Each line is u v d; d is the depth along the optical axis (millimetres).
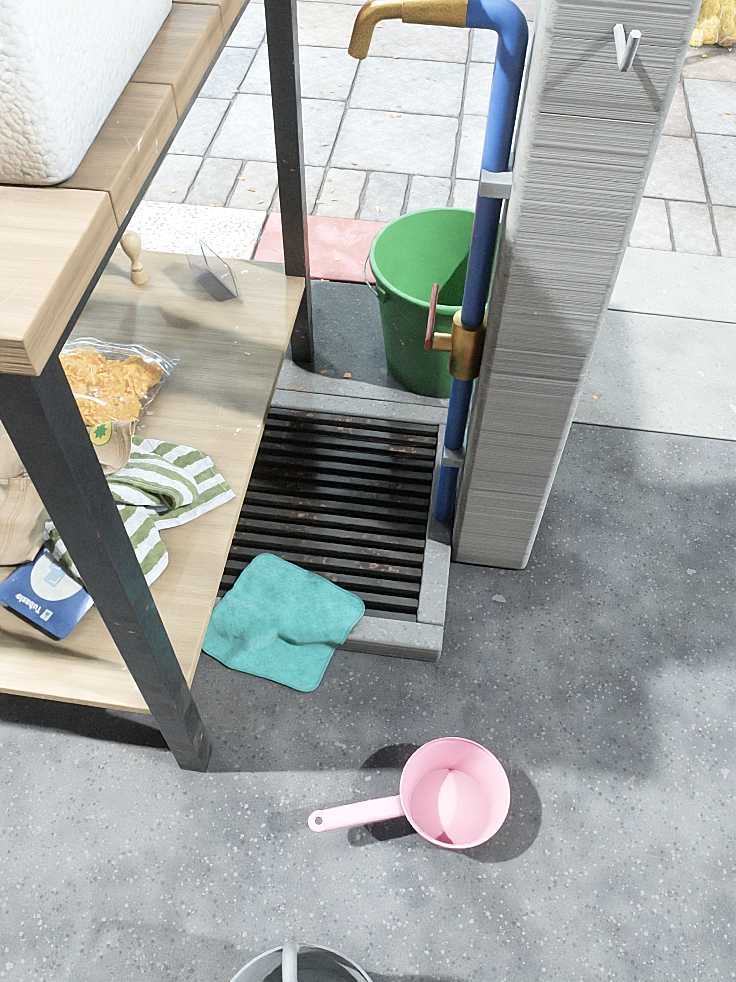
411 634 1145
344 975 891
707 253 1762
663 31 623
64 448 542
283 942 947
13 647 953
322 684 1144
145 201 1833
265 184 1887
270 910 968
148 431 1159
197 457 1118
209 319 1303
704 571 1267
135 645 772
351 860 1004
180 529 1058
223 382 1219
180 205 1825
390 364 1491
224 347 1265
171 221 1789
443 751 1041
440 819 1034
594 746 1096
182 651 954
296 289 1351
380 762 1079
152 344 1266
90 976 921
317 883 987
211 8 681
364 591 1233
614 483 1369
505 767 1077
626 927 962
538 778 1069
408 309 1308
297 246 1322
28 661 943
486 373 941
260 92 2148
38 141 489
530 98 686
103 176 525
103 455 1097
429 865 1002
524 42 693
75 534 624
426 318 1304
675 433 1441
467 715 1120
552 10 624
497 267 866
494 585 1245
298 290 1350
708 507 1342
